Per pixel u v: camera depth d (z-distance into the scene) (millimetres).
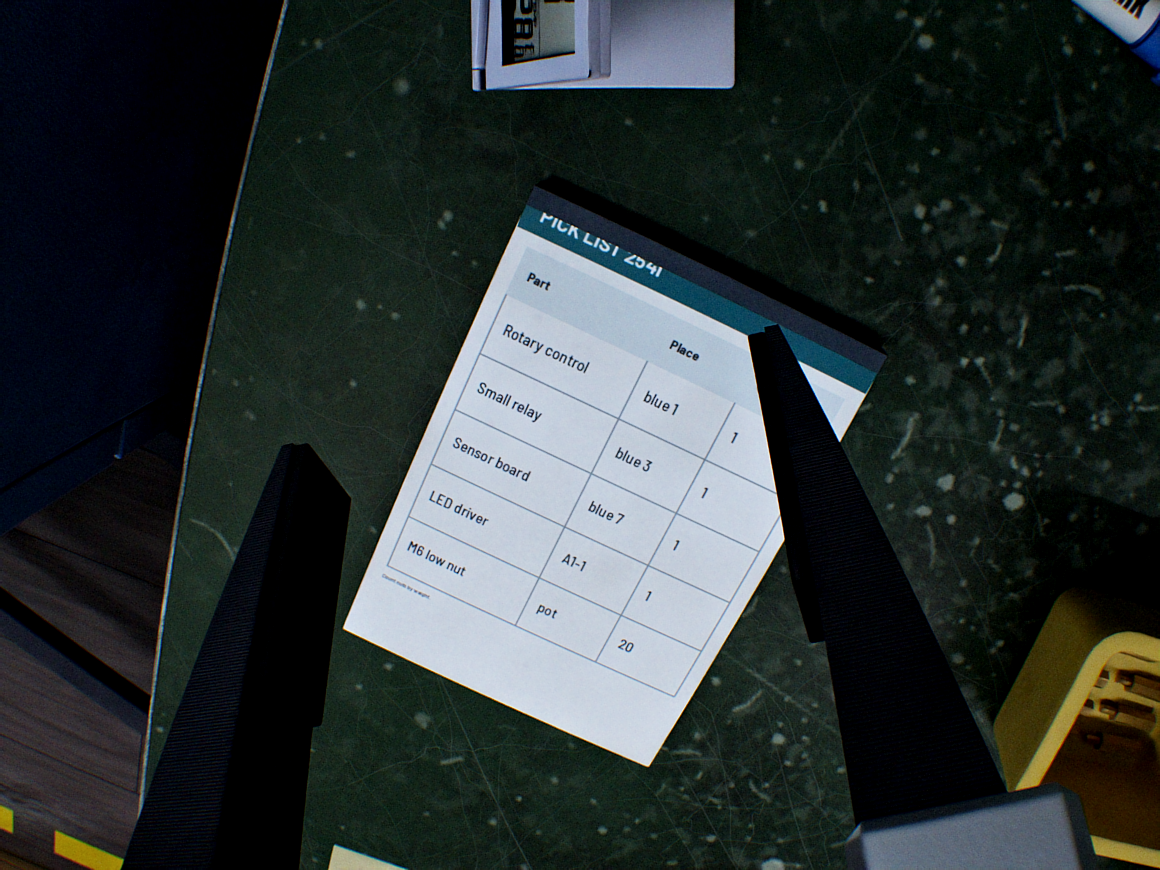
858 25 263
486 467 301
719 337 283
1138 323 277
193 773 96
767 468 292
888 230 278
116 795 1442
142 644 1355
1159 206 267
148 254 352
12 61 235
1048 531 298
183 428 1128
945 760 75
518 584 310
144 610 1338
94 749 1420
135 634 1351
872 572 88
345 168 288
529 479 300
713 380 287
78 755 1428
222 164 388
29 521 1320
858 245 280
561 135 280
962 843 68
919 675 80
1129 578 299
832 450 98
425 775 343
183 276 388
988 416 290
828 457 98
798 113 272
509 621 314
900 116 269
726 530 299
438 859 354
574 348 288
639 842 343
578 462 297
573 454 297
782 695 321
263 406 311
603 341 287
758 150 276
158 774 97
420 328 299
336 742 343
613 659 314
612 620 310
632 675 315
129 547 1313
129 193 323
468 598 313
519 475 300
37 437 312
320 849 358
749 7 265
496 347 290
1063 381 285
